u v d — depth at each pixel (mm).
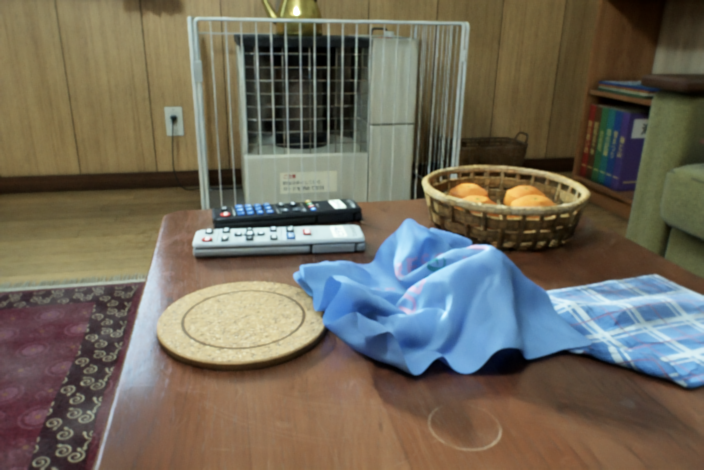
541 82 2819
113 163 2524
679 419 423
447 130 2800
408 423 413
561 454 386
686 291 620
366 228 804
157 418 414
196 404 430
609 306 569
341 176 2063
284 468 370
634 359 481
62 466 962
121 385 450
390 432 404
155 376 463
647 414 427
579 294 610
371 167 2150
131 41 2375
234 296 580
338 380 462
